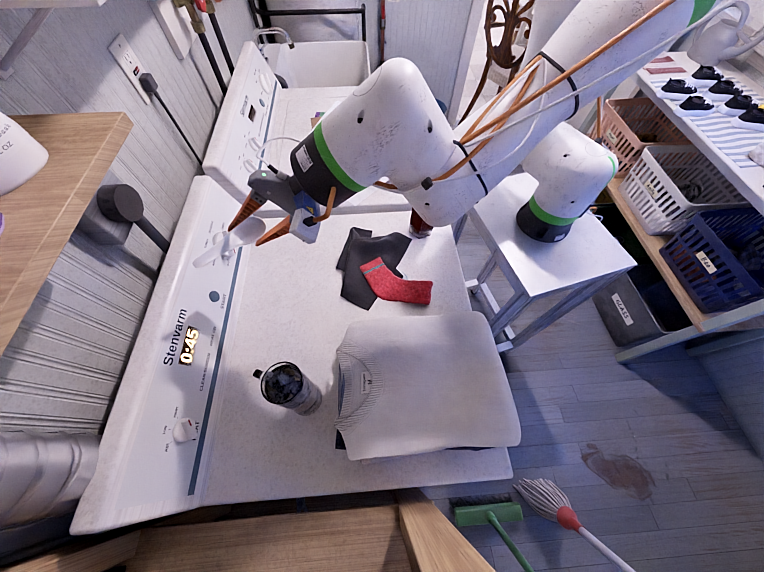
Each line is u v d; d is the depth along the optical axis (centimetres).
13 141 29.7
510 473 54.8
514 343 145.5
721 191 143.4
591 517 124.4
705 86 127.0
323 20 151.5
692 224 121.5
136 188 65.0
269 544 51.6
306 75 166.6
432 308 71.6
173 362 52.3
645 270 155.6
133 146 64.9
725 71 133.5
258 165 90.4
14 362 41.0
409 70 31.1
